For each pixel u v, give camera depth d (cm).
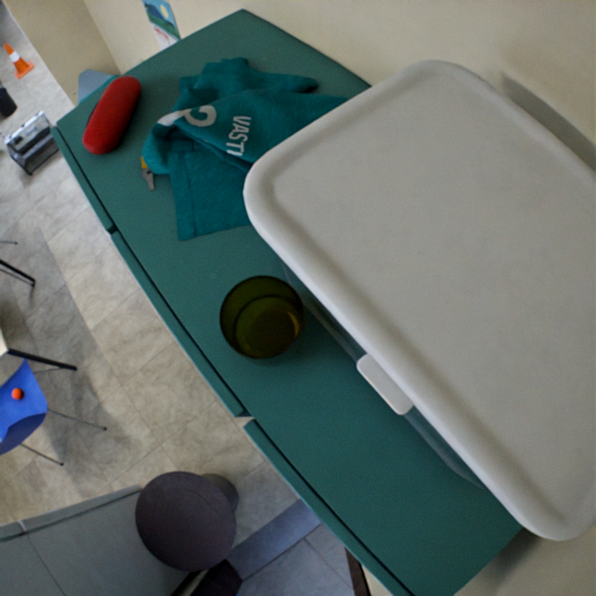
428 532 32.7
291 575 176.6
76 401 215.6
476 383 21.0
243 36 58.7
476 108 28.1
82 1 166.0
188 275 43.6
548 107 31.3
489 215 24.6
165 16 94.0
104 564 116.4
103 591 103.3
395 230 24.5
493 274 23.2
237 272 43.3
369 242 24.4
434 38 37.1
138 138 51.6
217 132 45.4
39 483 197.5
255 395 38.7
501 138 26.9
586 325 21.5
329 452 36.3
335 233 24.7
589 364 20.6
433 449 35.7
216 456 202.1
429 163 26.2
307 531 185.3
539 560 31.0
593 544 26.3
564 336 21.4
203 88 52.2
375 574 31.8
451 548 31.9
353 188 25.8
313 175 26.3
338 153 26.9
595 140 28.8
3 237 262.8
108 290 239.9
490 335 21.9
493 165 26.0
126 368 221.6
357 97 28.4
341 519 35.2
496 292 22.7
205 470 199.5
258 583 175.5
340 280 23.4
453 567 31.1
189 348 41.0
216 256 44.2
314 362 39.5
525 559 33.1
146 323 230.7
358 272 23.7
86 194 49.2
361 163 26.5
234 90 51.4
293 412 37.9
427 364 21.6
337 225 24.9
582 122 28.9
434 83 29.2
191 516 147.0
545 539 33.3
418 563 31.7
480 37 32.1
